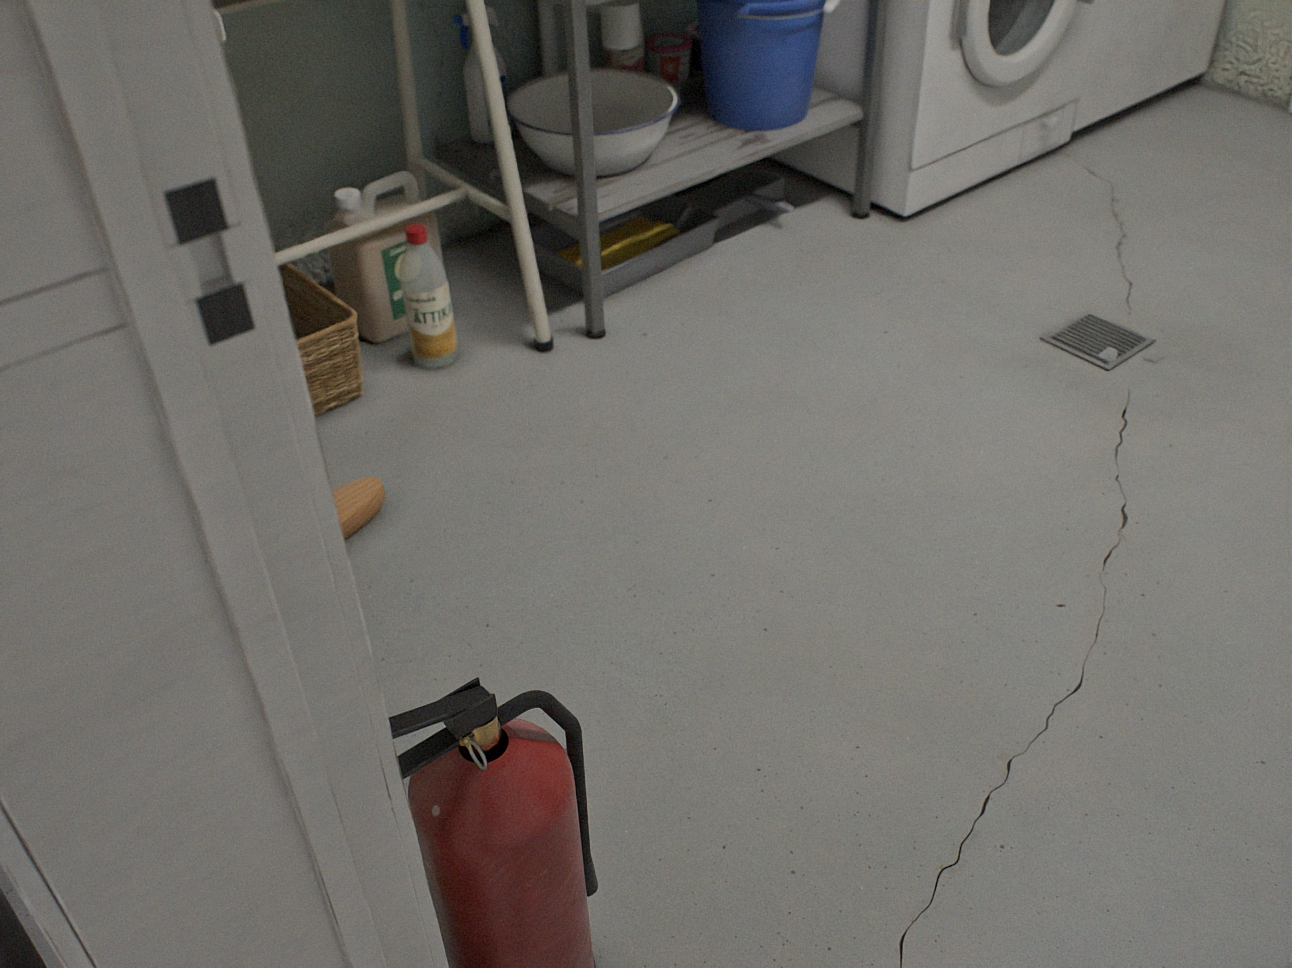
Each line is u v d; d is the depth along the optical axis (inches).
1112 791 59.22
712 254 103.06
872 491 77.70
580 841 45.62
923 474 78.92
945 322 93.41
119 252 20.86
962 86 101.83
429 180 101.80
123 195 20.45
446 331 88.93
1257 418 82.59
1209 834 57.15
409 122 93.33
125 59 19.91
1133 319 92.91
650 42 106.83
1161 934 53.24
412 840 35.18
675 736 62.66
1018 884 55.38
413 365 90.88
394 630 69.23
